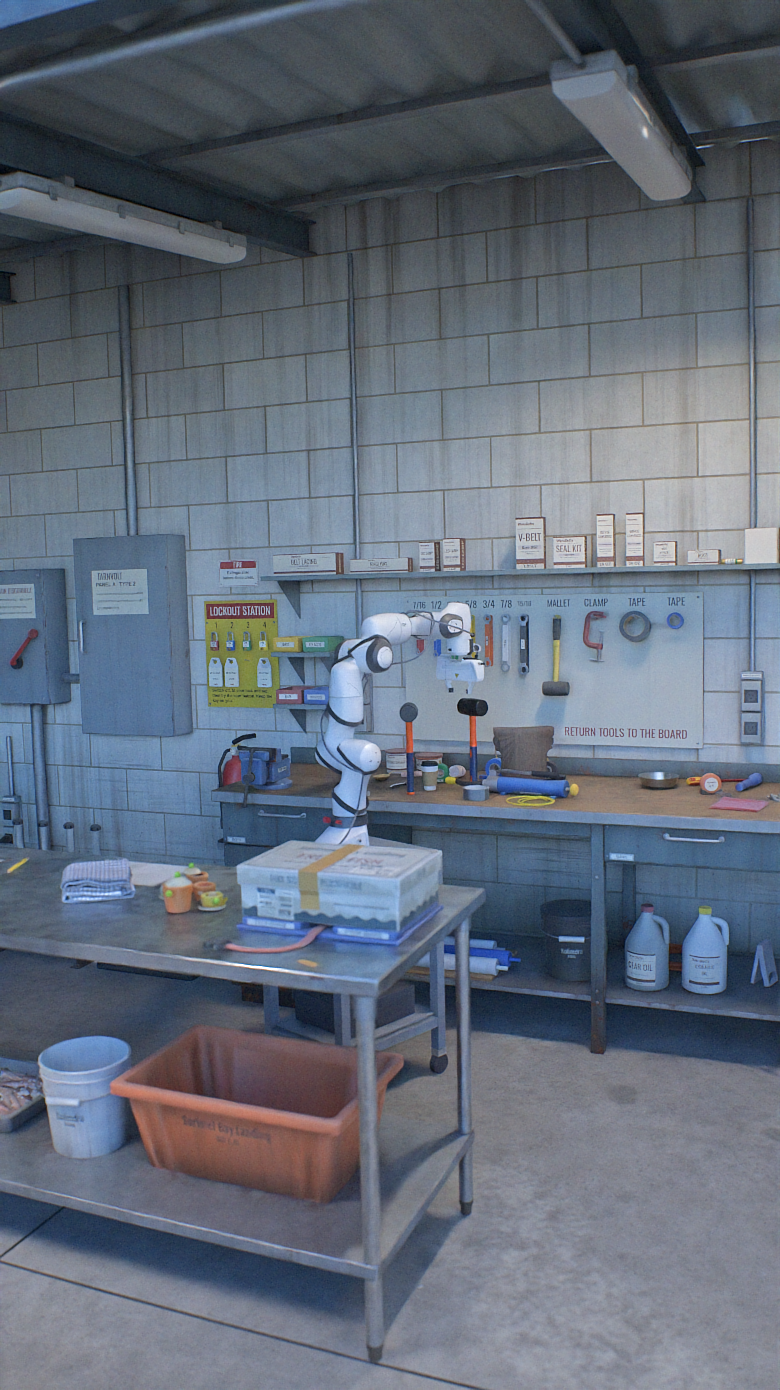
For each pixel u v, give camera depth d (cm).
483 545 458.1
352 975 226.9
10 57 269.5
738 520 419.4
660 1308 252.3
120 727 514.9
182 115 334.8
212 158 386.4
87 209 325.3
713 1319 247.5
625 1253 274.5
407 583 472.4
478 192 443.8
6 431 543.6
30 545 544.8
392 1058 283.3
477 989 460.5
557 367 439.2
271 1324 250.8
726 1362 233.0
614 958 433.9
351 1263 236.1
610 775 445.6
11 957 512.8
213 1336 246.8
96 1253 279.6
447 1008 440.7
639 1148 326.5
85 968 496.4
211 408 499.3
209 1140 267.1
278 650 478.3
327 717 480.8
